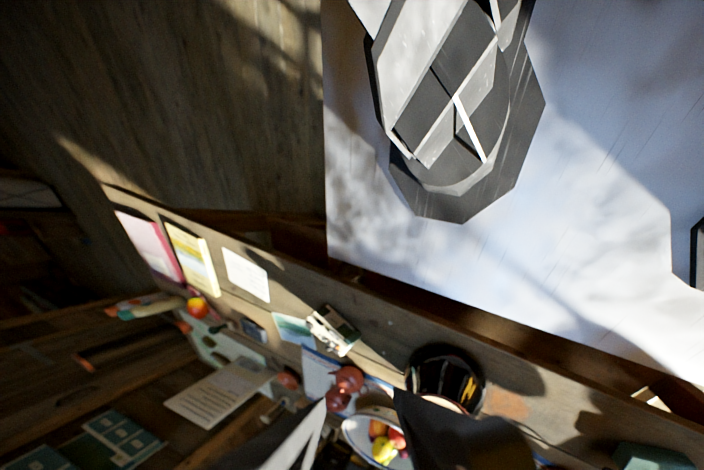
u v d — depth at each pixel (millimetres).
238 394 634
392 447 565
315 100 903
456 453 50
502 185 265
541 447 452
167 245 573
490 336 695
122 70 1163
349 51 259
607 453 397
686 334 282
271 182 1184
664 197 227
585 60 201
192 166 1330
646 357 314
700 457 334
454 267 349
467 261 336
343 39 255
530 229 285
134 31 1031
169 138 1284
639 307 285
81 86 1324
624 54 192
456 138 204
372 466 2858
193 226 495
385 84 135
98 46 1141
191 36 950
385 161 306
